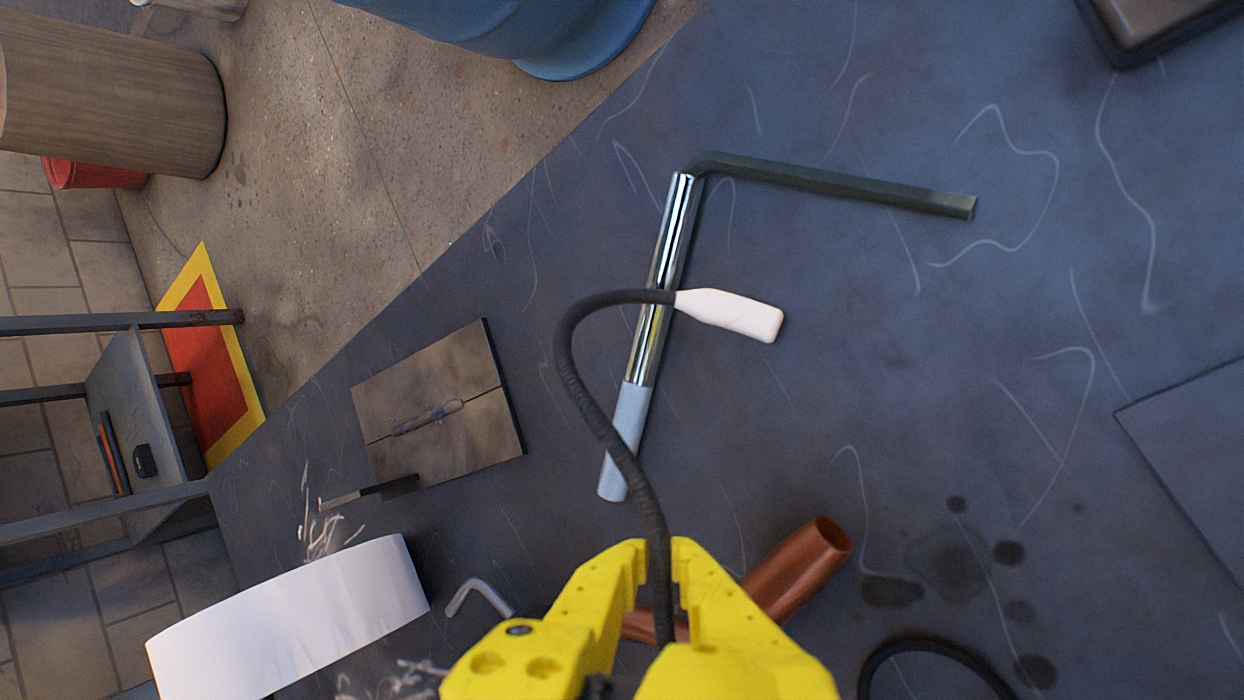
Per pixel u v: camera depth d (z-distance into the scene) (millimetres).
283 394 2065
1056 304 188
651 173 259
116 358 1992
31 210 2397
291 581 285
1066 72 182
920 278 207
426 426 346
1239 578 168
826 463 230
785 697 109
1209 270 169
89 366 2302
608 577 159
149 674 2040
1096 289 182
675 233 242
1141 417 176
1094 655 191
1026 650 200
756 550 249
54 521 1573
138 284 2547
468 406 326
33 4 2947
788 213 229
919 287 208
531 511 314
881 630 225
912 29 202
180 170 2112
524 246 301
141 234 2546
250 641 274
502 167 1449
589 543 295
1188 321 172
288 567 450
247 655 272
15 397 2017
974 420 202
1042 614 197
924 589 215
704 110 244
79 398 2237
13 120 1726
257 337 2123
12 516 1979
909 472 215
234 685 270
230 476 486
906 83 204
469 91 1484
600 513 290
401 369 354
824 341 226
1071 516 191
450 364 331
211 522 2245
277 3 1879
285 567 453
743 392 245
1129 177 176
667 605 179
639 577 177
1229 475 167
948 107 199
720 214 244
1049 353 190
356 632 290
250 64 1991
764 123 231
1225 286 167
